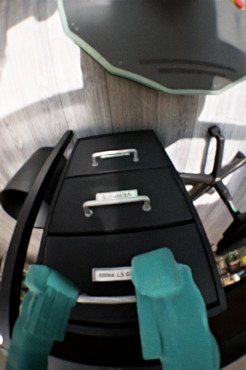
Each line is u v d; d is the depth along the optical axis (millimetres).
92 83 404
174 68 197
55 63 318
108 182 332
